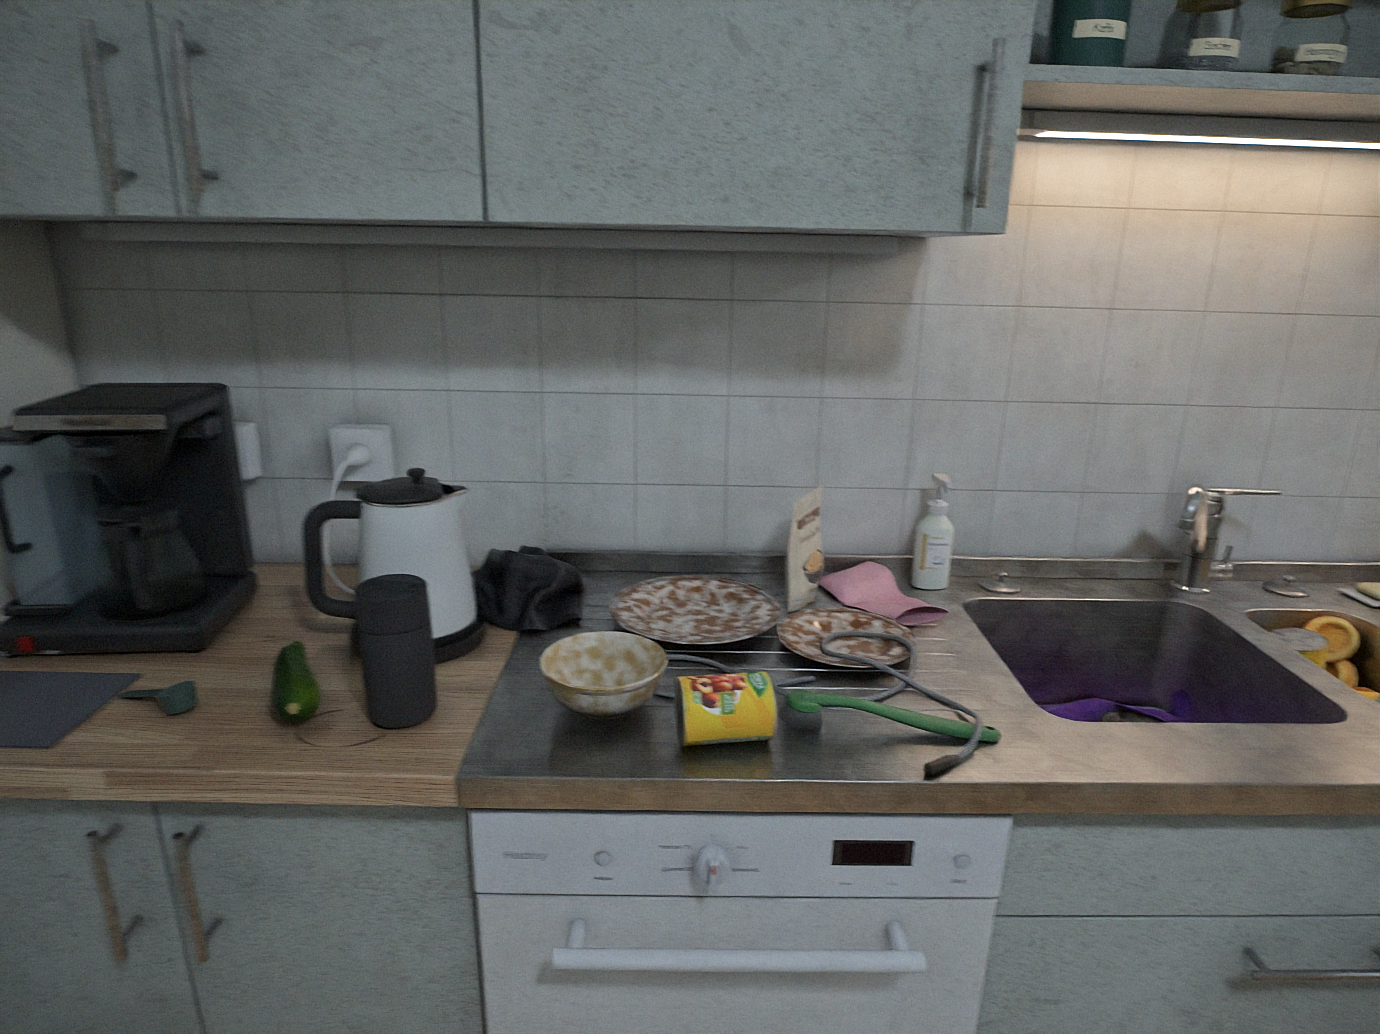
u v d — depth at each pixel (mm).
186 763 905
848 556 1464
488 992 1006
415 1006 1039
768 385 1388
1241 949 1027
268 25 919
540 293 1340
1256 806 919
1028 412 1405
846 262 1331
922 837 940
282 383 1378
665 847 941
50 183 965
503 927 977
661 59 934
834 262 1331
